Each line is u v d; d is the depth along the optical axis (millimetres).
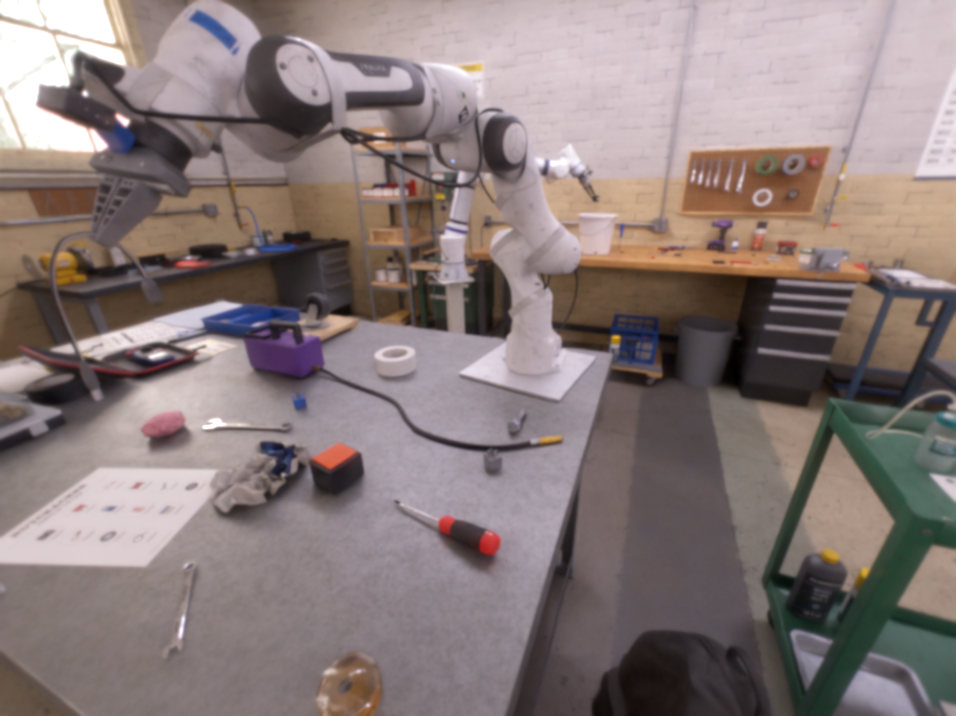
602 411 2620
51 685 453
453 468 786
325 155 4032
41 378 1074
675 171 2970
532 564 587
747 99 2669
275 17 3691
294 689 446
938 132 2396
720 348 2774
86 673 463
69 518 680
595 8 2791
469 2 3064
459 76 691
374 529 650
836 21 2388
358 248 4304
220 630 506
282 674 459
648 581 1508
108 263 3009
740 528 1730
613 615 1392
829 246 2794
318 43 3630
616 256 2790
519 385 1076
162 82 444
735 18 2546
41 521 675
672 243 3154
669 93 2812
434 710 426
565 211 3367
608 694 915
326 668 465
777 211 2810
